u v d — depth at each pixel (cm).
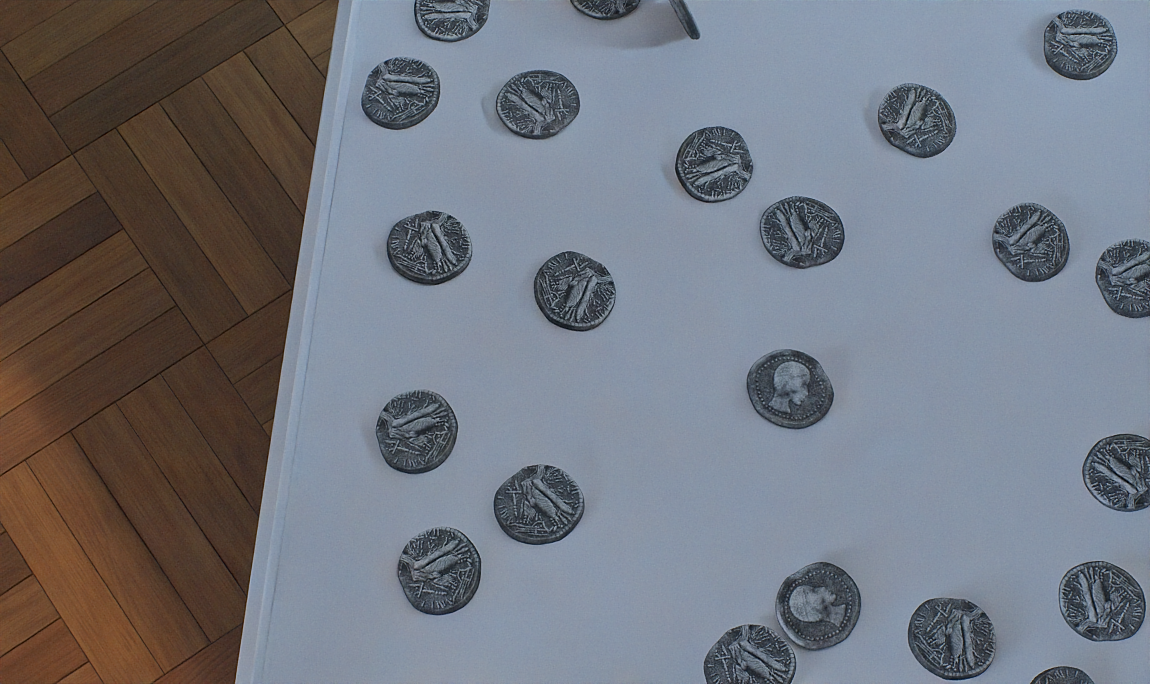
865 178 72.5
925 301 70.8
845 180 72.4
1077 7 75.0
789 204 71.8
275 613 66.7
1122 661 66.3
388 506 68.0
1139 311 70.4
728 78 73.8
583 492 68.3
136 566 108.4
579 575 67.2
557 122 72.8
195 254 114.9
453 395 69.4
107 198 116.1
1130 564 67.5
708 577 67.3
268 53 119.4
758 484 68.4
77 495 109.8
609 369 69.8
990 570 67.4
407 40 74.3
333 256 71.2
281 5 120.6
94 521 109.3
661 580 67.2
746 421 69.2
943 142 72.6
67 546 108.8
